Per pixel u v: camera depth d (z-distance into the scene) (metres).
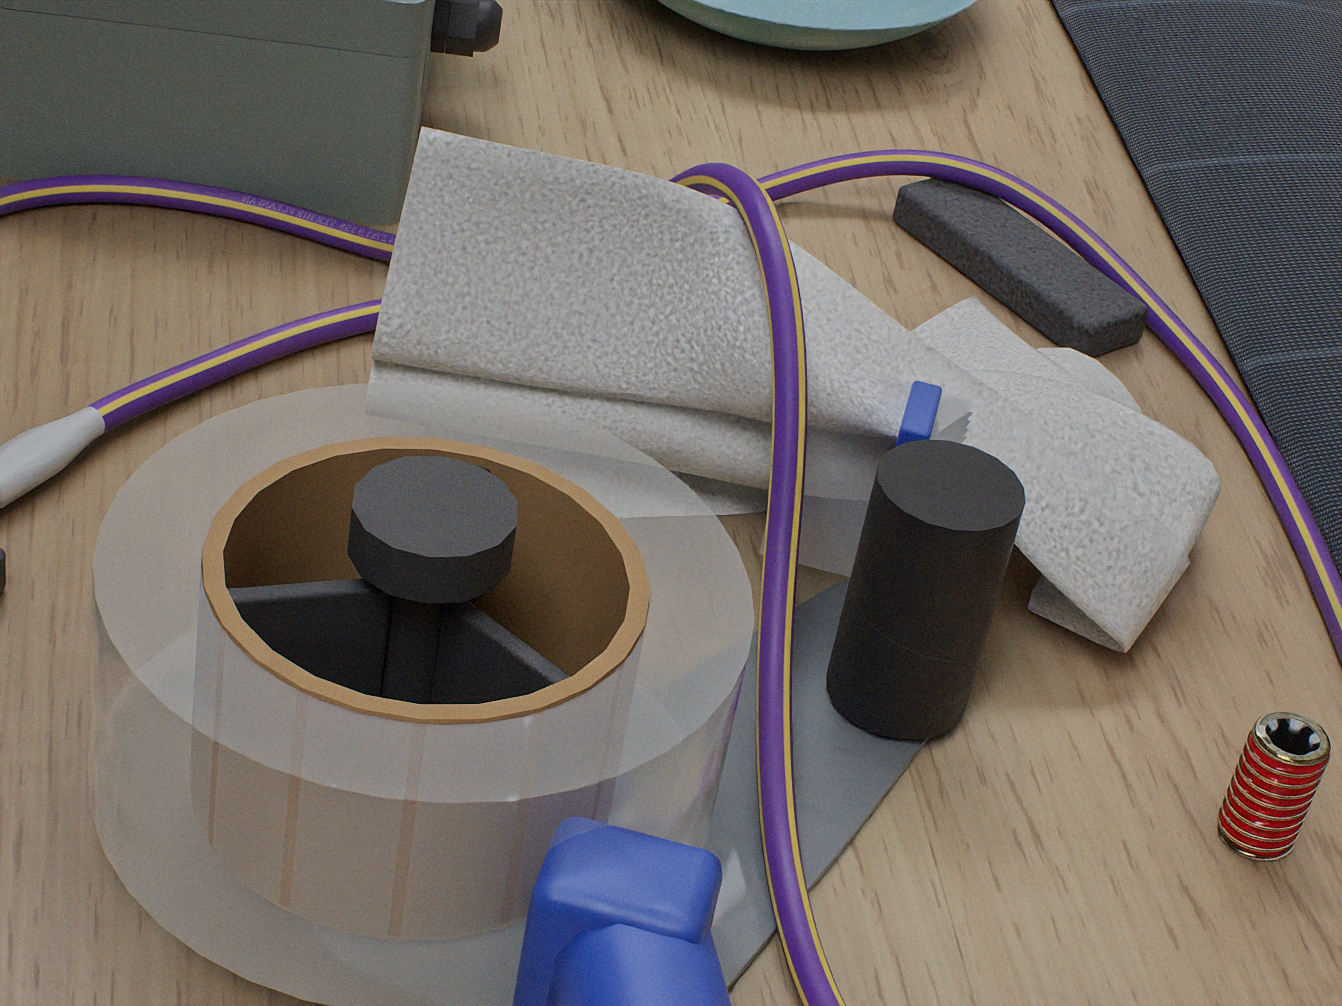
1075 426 0.561
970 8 0.793
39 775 0.491
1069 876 0.509
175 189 0.642
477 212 0.546
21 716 0.502
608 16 0.756
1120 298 0.655
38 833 0.479
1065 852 0.514
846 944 0.487
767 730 0.505
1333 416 0.632
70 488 0.557
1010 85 0.758
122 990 0.454
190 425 0.580
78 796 0.488
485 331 0.550
